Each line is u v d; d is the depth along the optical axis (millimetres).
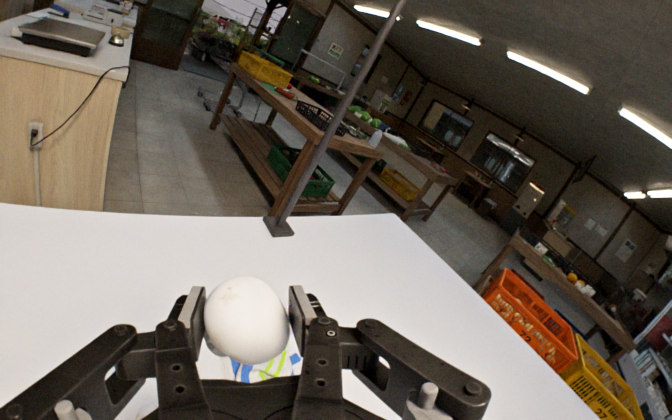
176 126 2442
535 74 2961
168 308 311
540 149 5664
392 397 71
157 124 2284
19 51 543
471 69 4791
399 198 3109
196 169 1985
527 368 474
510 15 2151
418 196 2794
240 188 2066
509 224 5834
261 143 2579
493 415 322
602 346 2291
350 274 573
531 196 5500
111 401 57
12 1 1663
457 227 3999
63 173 841
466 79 5753
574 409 353
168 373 55
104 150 910
